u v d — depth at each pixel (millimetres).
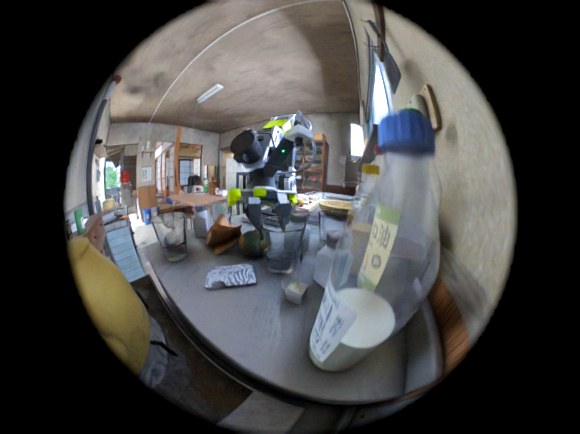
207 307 140
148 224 2080
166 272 179
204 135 3315
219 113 2369
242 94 1752
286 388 52
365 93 866
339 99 1809
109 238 443
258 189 265
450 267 72
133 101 638
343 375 61
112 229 491
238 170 2894
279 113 2641
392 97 258
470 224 52
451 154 80
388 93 377
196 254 262
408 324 93
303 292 167
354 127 1247
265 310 156
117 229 544
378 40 114
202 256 260
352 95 1590
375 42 160
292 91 1733
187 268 209
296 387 53
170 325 110
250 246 269
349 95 1613
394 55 112
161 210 2379
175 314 220
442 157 103
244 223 497
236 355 84
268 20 309
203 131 3234
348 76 1139
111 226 481
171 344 79
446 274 75
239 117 2749
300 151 2565
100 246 239
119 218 638
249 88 1591
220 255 276
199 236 348
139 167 1786
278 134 300
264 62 999
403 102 194
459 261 60
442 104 62
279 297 182
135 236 1460
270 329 126
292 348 102
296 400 75
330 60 898
